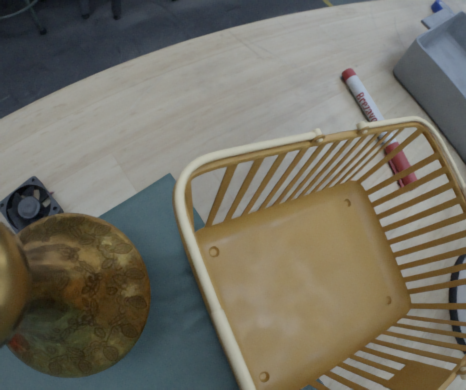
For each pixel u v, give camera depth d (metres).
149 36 1.292
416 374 0.121
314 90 0.253
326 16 0.308
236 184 0.198
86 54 1.159
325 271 0.191
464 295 0.211
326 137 0.129
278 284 0.178
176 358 0.150
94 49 1.180
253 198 0.155
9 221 0.139
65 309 0.085
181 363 0.149
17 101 0.996
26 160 0.160
